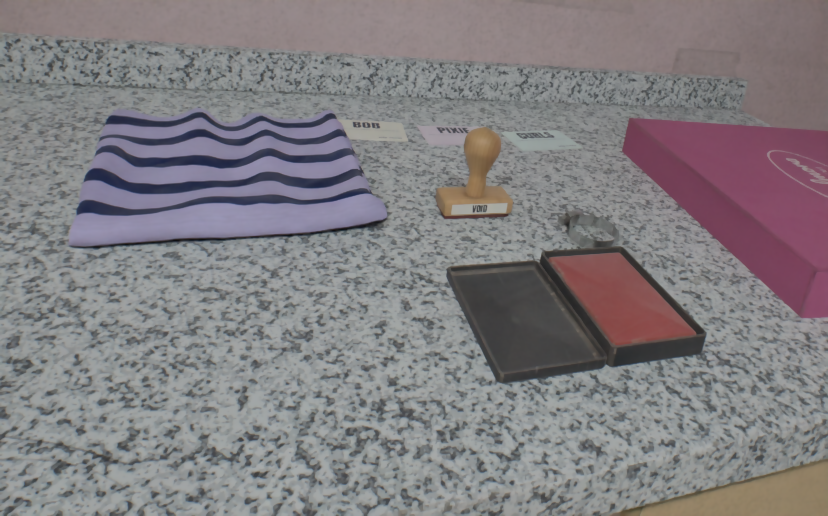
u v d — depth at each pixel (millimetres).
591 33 937
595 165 715
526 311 429
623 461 326
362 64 807
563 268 468
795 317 480
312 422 319
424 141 703
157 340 356
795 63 1101
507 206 557
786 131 812
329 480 290
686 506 386
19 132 571
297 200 498
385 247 484
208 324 374
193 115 625
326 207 489
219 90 756
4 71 671
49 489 266
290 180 536
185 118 624
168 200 481
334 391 340
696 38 1008
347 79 806
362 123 722
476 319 413
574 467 317
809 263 476
